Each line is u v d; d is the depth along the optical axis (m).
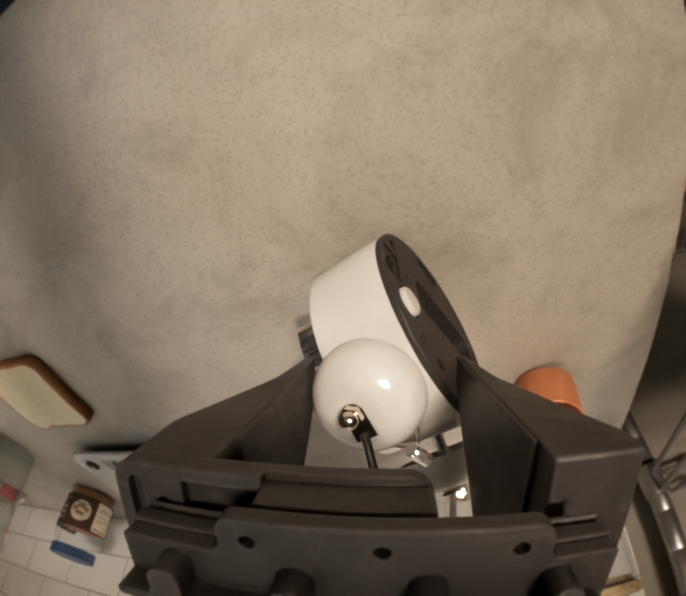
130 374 0.304
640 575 0.290
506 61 0.150
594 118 0.161
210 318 0.257
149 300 0.249
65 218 0.209
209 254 0.224
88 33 0.143
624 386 0.296
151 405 0.332
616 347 0.264
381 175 0.190
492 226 0.205
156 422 0.351
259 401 0.097
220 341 0.271
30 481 0.543
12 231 0.215
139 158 0.186
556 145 0.173
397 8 0.139
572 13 0.131
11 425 0.401
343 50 0.152
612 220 0.196
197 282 0.238
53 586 0.495
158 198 0.201
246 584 0.051
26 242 0.221
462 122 0.170
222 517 0.050
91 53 0.149
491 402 0.096
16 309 0.262
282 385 0.110
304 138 0.179
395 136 0.177
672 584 0.261
